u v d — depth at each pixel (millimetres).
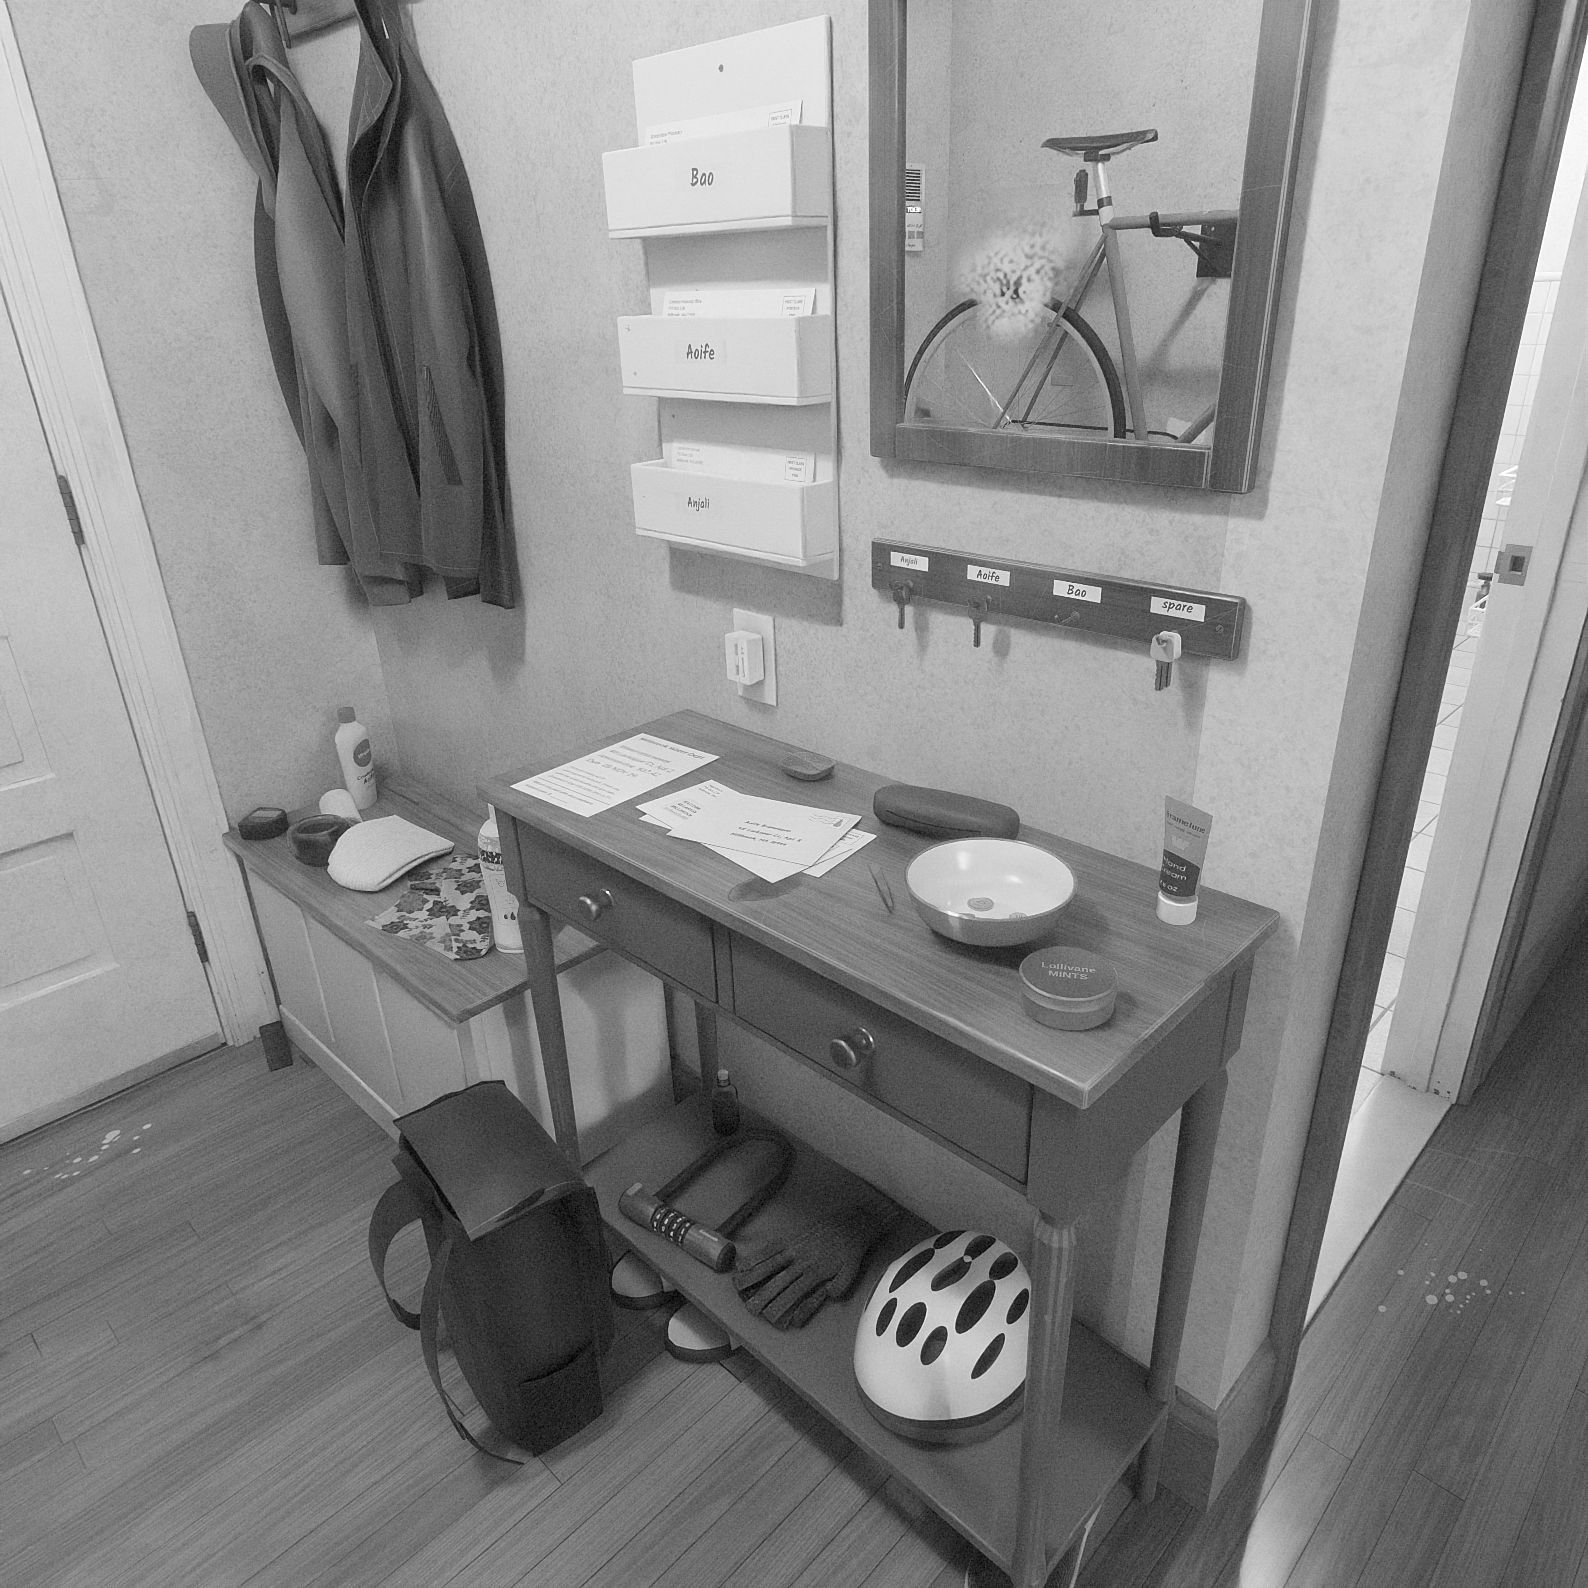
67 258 1653
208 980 2129
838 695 1324
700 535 1311
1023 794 1177
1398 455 848
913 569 1166
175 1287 1657
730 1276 1419
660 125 1219
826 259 1122
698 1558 1283
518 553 1717
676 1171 1590
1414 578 960
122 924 1984
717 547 1297
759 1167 1592
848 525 1228
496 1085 1460
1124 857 1113
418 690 2117
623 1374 1503
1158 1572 1255
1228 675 975
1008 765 1179
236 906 2106
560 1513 1335
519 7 1331
